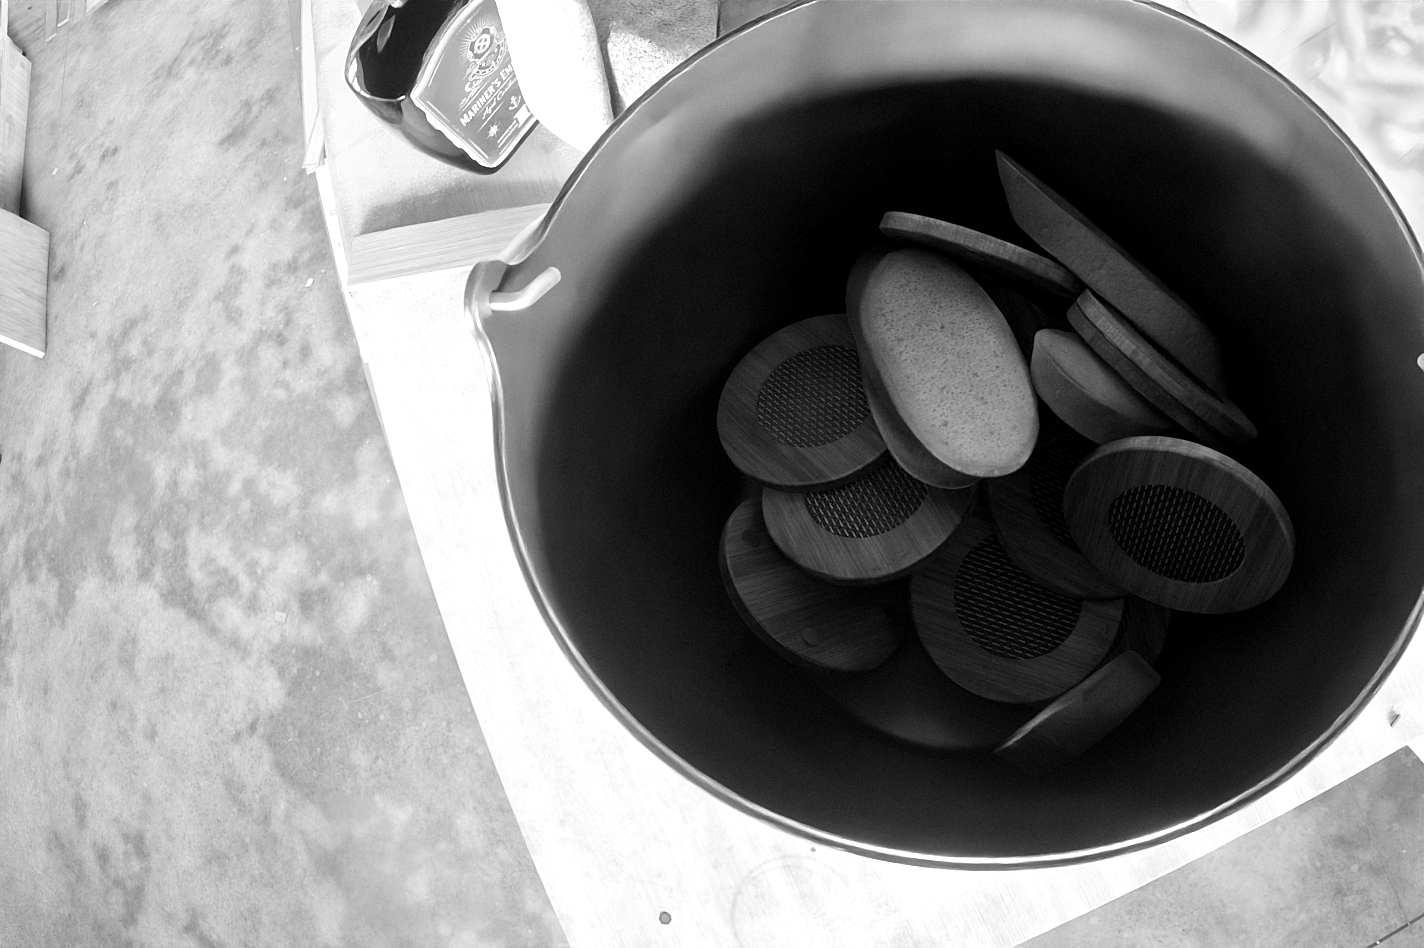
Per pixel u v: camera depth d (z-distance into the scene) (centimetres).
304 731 150.5
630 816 55.5
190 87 178.1
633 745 56.2
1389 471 40.4
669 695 38.9
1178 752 42.0
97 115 179.2
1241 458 54.0
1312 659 39.8
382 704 151.4
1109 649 52.2
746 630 49.6
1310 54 83.0
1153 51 41.3
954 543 51.5
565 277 40.1
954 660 51.2
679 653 43.8
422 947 144.0
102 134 177.6
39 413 163.1
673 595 47.7
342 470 158.9
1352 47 83.2
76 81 182.6
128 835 146.4
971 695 56.2
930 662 56.5
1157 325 47.8
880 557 48.6
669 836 55.2
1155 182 47.8
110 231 171.2
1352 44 83.3
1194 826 33.1
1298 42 83.2
